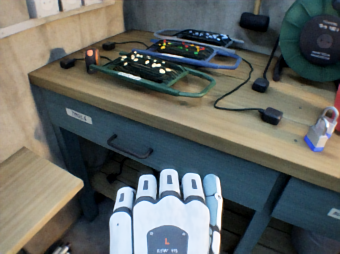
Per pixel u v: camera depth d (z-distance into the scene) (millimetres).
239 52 906
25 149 792
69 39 843
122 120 628
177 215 177
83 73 724
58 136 909
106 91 633
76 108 705
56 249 1059
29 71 739
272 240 953
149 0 1025
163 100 601
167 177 224
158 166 658
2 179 679
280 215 535
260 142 479
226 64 801
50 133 906
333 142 483
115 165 1292
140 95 619
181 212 180
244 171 519
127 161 1319
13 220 572
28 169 719
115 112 613
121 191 219
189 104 588
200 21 970
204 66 712
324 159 440
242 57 863
